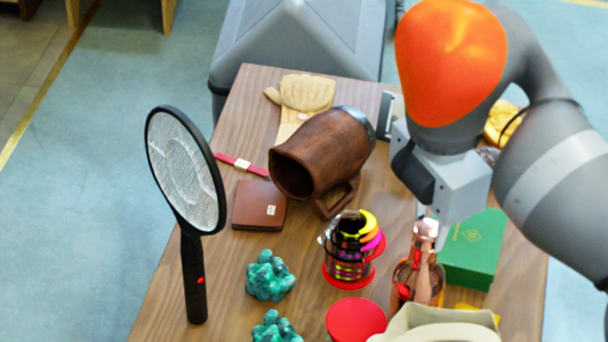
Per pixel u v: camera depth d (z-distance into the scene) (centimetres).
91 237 283.8
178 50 337.1
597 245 104.1
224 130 196.8
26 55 340.4
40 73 333.5
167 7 335.0
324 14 214.5
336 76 206.0
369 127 180.5
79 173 301.0
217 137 195.6
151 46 339.4
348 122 177.8
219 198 136.4
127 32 345.4
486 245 167.3
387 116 189.2
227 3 353.3
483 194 129.3
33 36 347.3
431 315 140.9
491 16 113.8
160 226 285.0
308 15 209.6
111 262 277.3
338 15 219.0
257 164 190.1
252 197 181.8
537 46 114.8
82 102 322.3
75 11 347.8
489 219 171.1
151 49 338.3
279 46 215.2
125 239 282.6
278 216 178.6
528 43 115.3
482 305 165.4
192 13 350.5
